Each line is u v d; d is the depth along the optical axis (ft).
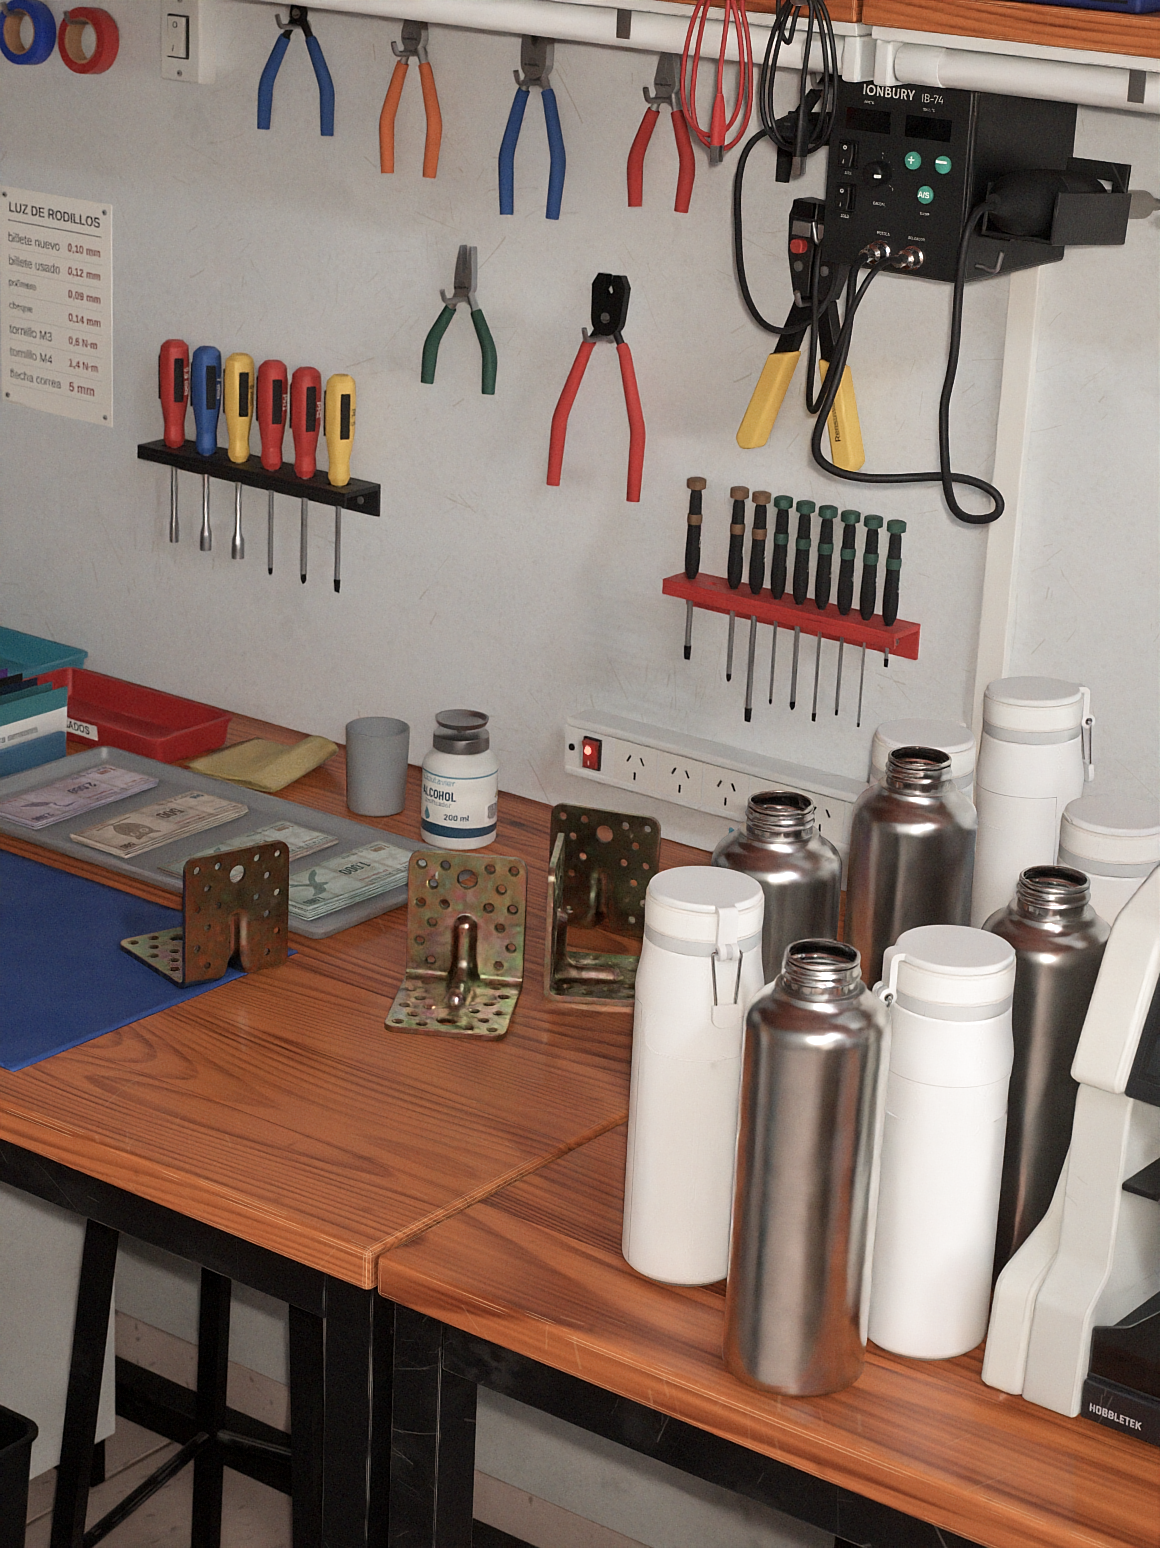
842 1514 6.094
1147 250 7.733
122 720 9.835
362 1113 7.271
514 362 8.976
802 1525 9.444
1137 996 5.871
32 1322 9.991
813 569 8.536
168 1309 10.926
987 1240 6.254
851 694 8.558
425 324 9.136
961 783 7.328
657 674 8.934
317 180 9.250
